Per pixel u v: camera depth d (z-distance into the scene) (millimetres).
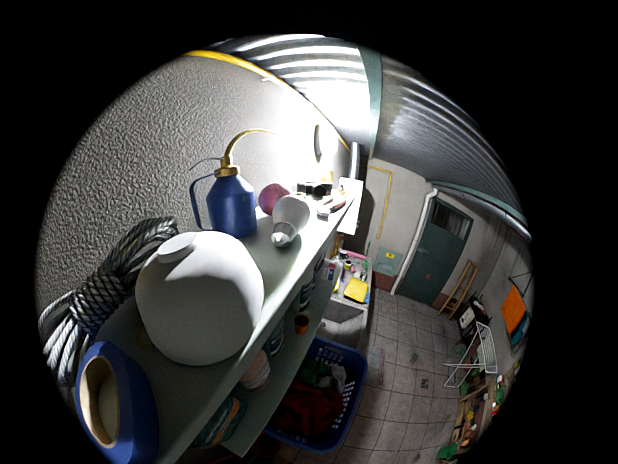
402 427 891
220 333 85
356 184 1183
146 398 53
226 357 92
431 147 317
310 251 195
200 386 76
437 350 1554
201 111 124
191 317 73
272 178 396
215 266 83
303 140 453
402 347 1759
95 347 53
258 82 145
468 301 1462
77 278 67
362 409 1232
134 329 102
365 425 1068
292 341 575
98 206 74
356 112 351
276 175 407
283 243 188
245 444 281
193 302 72
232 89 125
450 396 878
